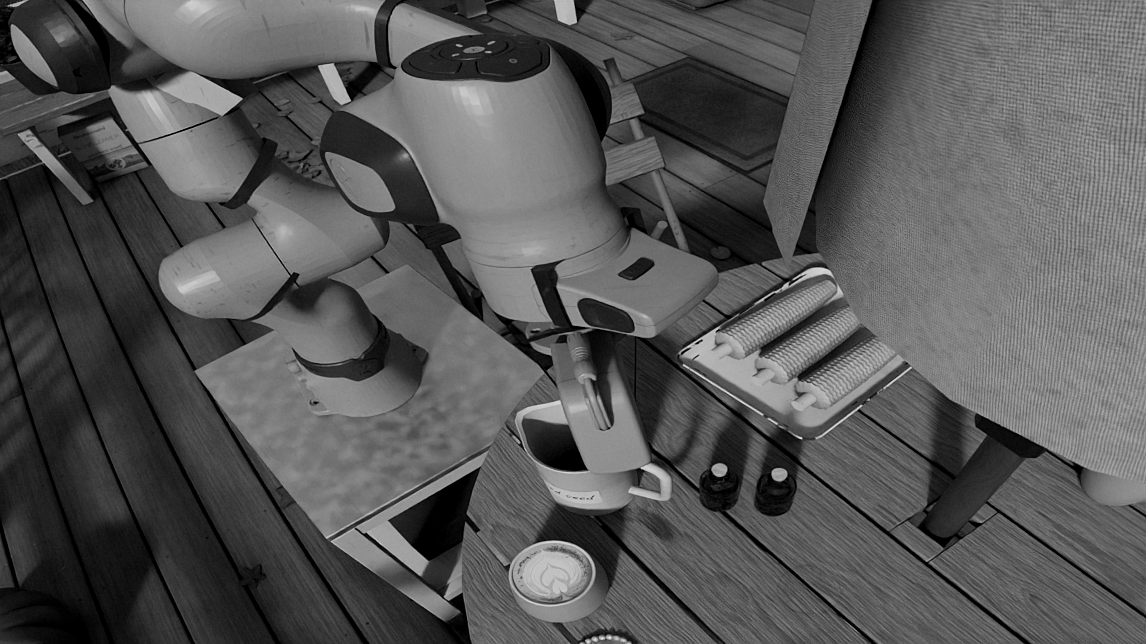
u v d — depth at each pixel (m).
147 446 1.861
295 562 1.601
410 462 1.035
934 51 0.253
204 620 1.521
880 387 0.953
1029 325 0.264
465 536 0.876
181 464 1.994
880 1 0.304
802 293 1.031
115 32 0.604
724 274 1.130
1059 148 0.221
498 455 0.951
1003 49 0.222
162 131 0.742
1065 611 0.739
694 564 0.824
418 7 0.533
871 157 0.312
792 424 0.935
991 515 0.824
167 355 2.078
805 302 1.022
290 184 0.825
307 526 1.662
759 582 0.802
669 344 1.048
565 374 0.439
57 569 1.633
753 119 2.566
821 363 0.995
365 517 0.985
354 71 3.133
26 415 1.972
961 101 0.245
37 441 1.907
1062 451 0.289
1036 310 0.258
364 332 0.992
